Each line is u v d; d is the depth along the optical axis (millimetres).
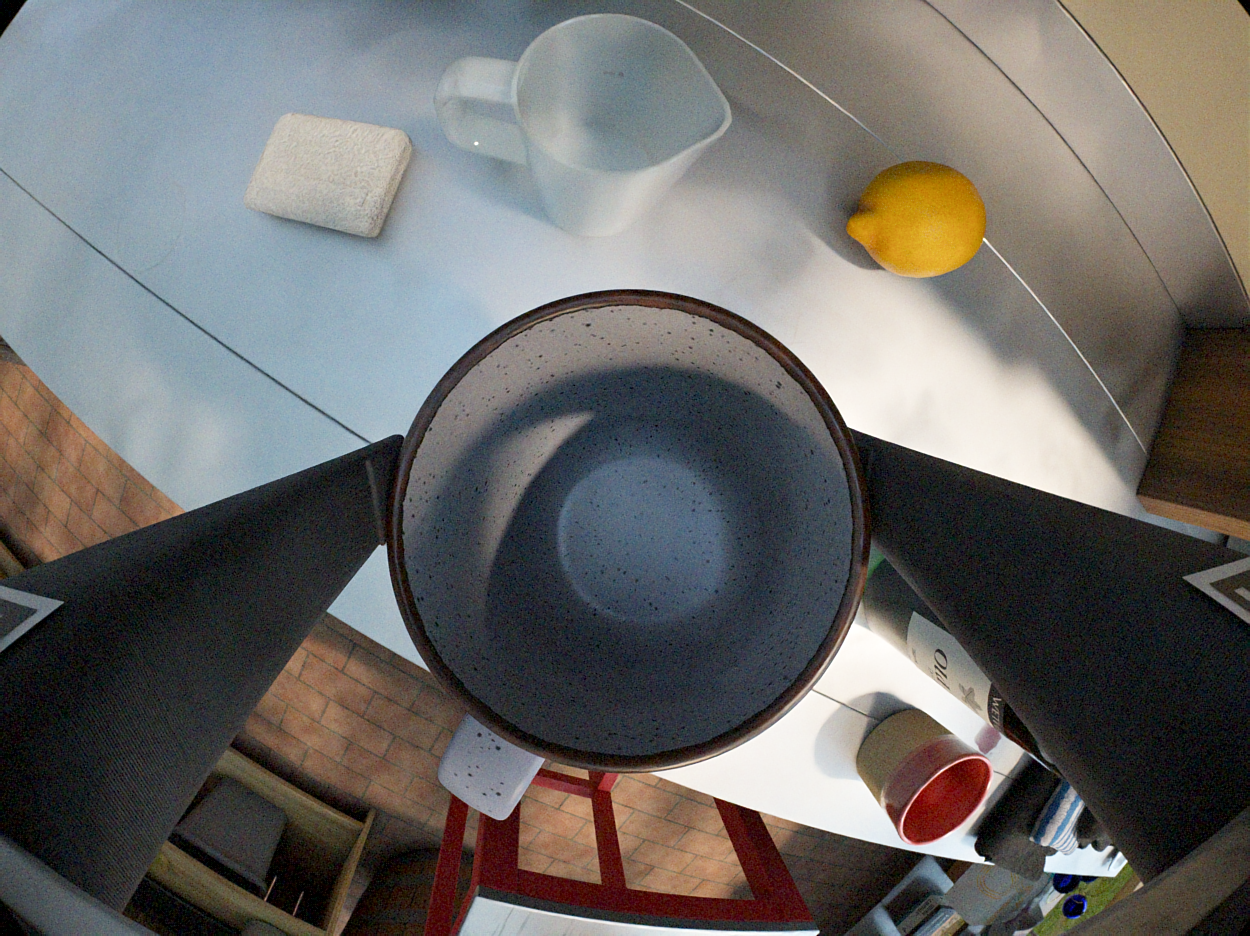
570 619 170
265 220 273
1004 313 351
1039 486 378
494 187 293
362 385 299
